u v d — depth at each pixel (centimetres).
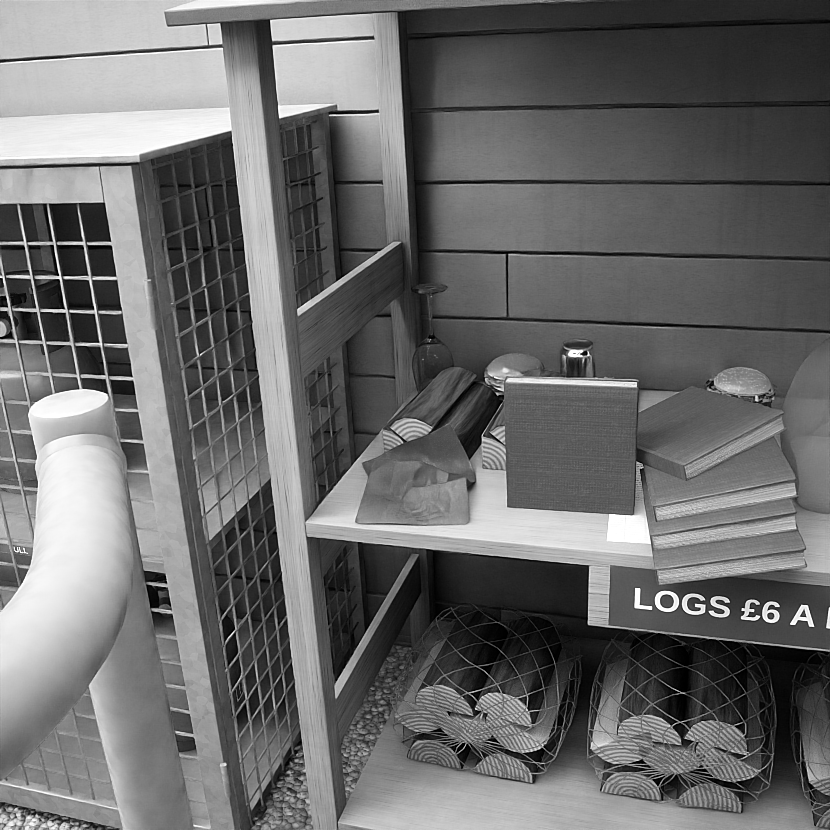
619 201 184.9
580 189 186.2
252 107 128.0
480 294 199.5
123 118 187.6
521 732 172.9
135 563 101.2
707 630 137.3
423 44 184.6
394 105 184.0
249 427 208.6
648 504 138.8
